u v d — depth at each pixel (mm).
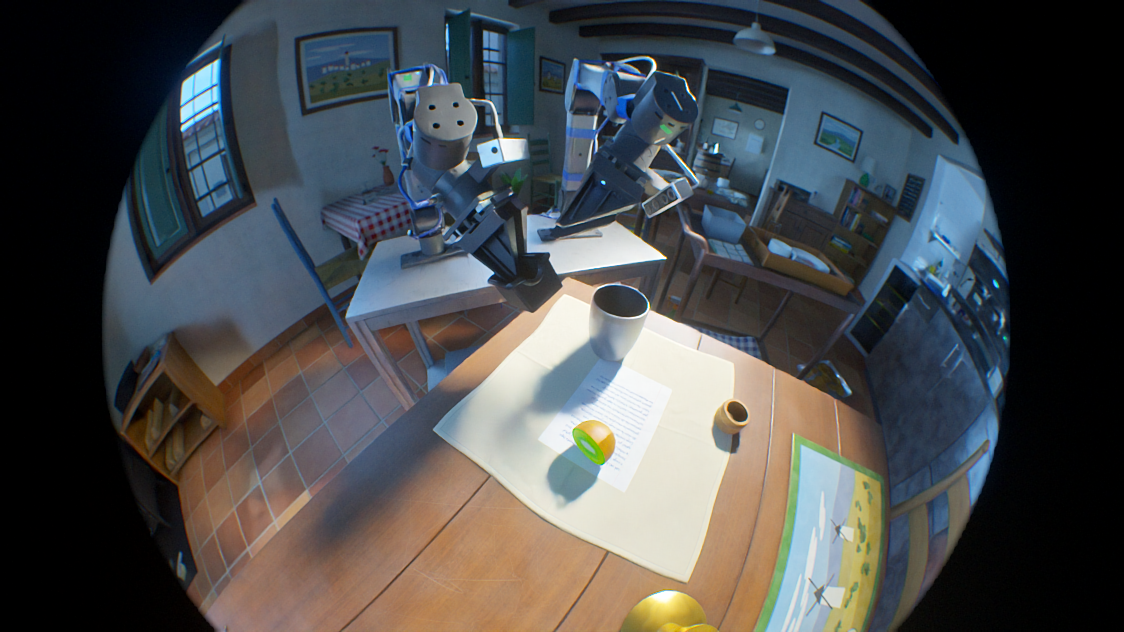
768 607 143
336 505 227
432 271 598
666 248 2492
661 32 1746
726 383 386
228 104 445
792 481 252
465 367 403
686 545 220
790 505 229
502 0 1298
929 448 417
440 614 163
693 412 350
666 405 360
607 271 648
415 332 1003
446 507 251
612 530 240
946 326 479
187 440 588
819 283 707
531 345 441
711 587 181
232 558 368
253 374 1151
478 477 281
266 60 446
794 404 349
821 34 617
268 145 795
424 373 1293
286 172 979
